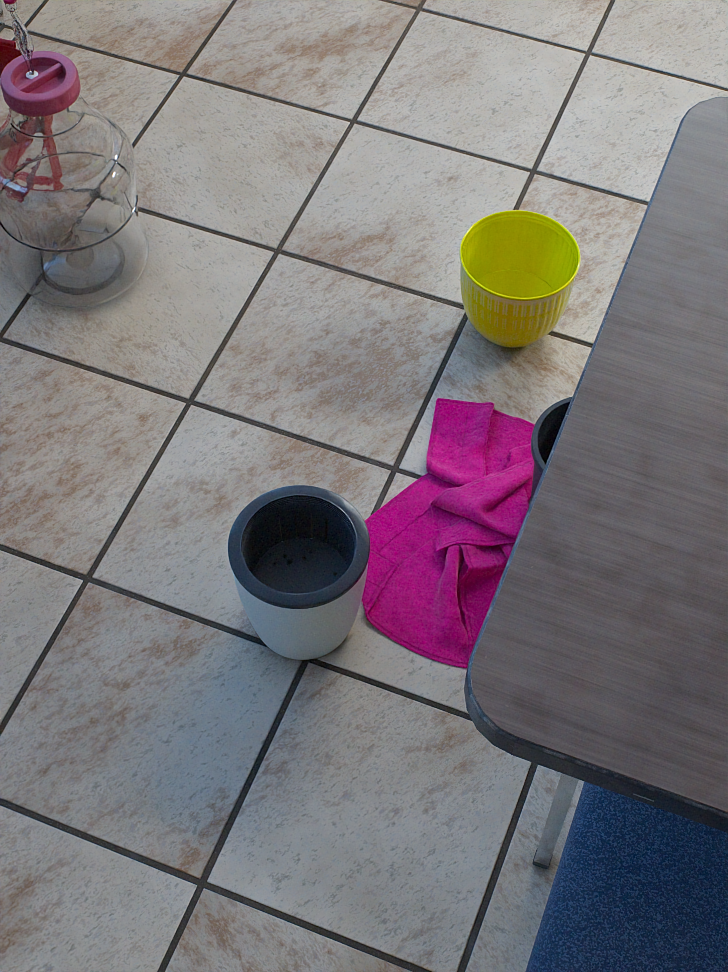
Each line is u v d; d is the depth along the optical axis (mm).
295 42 2627
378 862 1771
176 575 1998
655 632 1108
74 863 1768
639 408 1228
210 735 1864
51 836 1787
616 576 1136
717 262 1323
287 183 2425
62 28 2647
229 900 1744
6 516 2050
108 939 1716
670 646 1101
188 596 1979
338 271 2317
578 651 1099
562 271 2193
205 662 1923
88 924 1726
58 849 1778
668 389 1240
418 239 2354
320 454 2114
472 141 2484
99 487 2079
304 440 2130
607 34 2646
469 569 1966
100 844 1784
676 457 1200
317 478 2090
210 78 2571
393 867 1768
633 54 2615
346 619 1843
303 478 2090
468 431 2133
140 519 2048
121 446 2120
